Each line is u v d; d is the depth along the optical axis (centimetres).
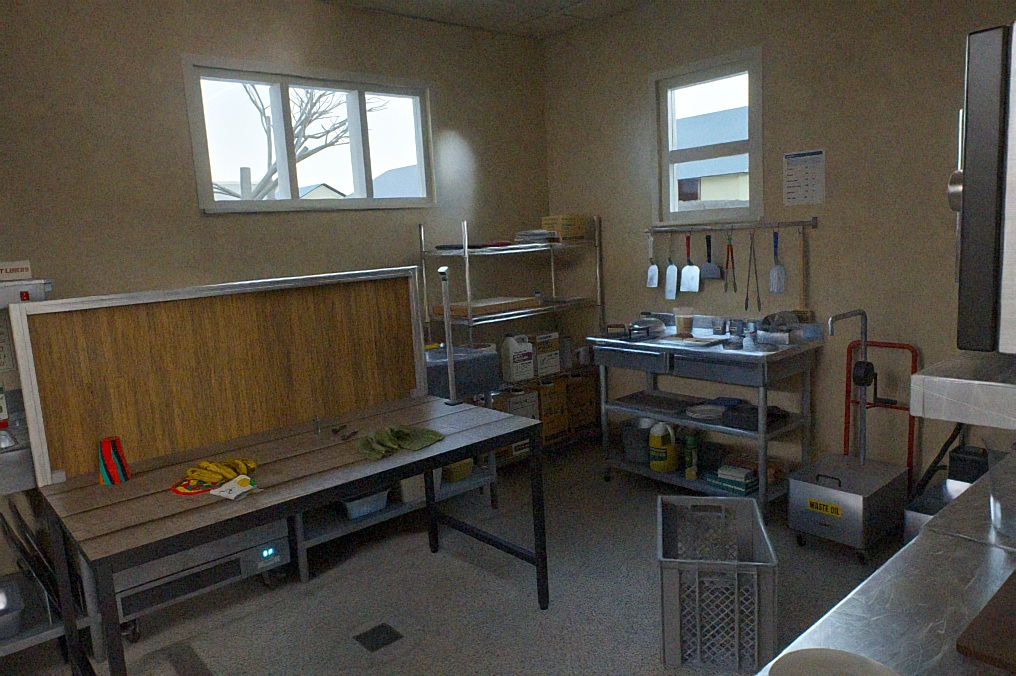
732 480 364.1
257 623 292.1
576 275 498.4
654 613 282.0
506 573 322.2
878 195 339.7
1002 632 105.1
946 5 308.0
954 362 67.1
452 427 278.6
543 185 504.3
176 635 286.7
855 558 316.9
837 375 367.0
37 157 306.7
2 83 296.9
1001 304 62.5
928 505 298.0
